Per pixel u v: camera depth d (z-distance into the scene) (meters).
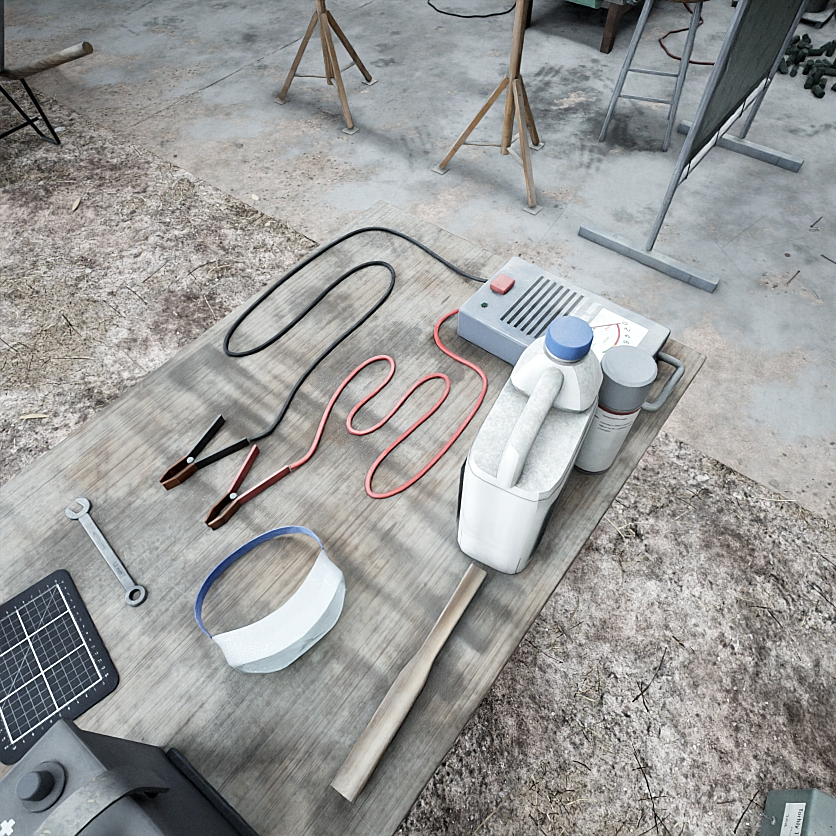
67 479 0.799
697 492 1.600
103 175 2.537
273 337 0.933
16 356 1.942
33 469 0.809
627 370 0.634
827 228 2.225
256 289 2.102
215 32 3.332
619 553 1.505
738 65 1.751
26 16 3.525
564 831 1.173
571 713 1.296
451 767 1.242
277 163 2.556
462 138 2.360
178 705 0.634
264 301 0.990
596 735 1.270
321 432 0.829
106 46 3.262
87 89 2.981
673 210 2.307
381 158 2.560
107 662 0.658
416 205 2.361
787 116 2.688
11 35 3.375
